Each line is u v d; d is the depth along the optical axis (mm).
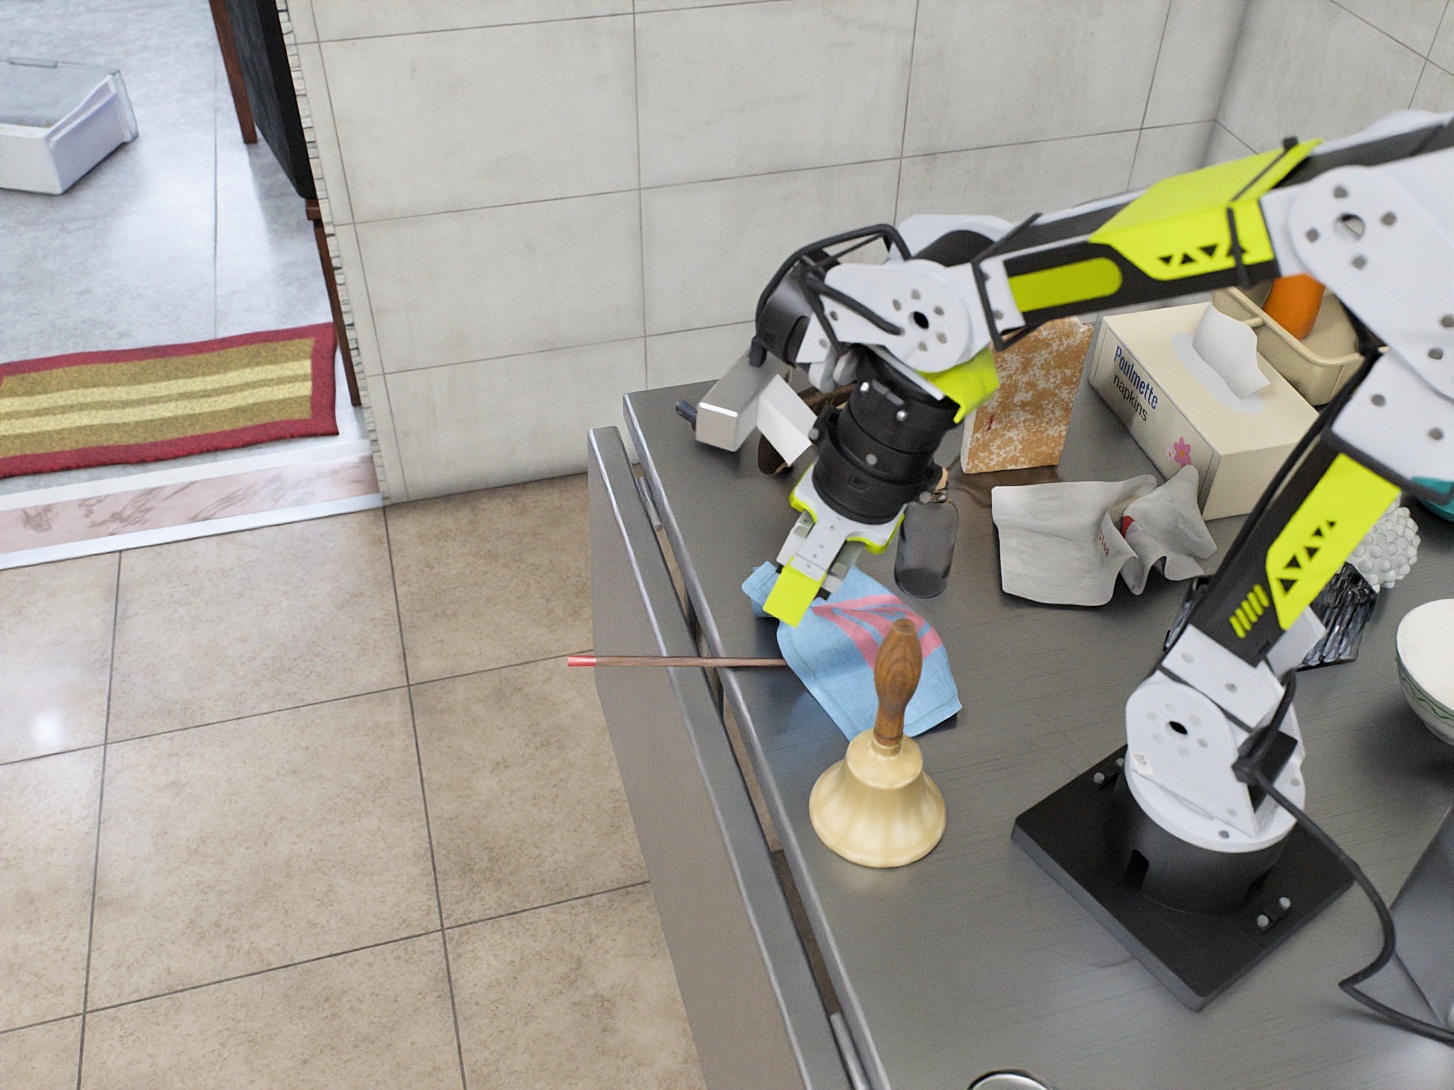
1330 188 494
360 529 2113
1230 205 522
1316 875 765
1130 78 2019
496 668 1900
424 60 1711
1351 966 739
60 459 2215
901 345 669
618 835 1693
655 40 1777
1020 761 842
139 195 2903
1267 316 1137
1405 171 478
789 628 842
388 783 1748
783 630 844
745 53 1824
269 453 2251
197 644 1925
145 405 2333
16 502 2142
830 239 706
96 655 1906
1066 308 597
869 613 874
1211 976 716
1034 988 726
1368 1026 713
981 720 866
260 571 2039
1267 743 677
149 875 1639
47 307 2571
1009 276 607
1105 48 1973
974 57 1924
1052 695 883
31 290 2614
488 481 2183
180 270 2678
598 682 1317
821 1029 741
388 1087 1447
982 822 807
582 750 1793
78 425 2290
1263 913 739
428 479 2147
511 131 1805
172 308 2575
